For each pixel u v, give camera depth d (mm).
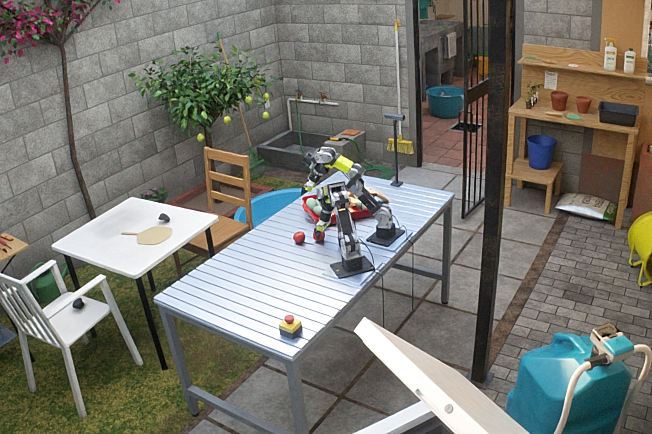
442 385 1401
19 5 3510
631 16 3961
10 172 3742
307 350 2279
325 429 2801
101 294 4055
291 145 6409
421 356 1655
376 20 5248
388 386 3043
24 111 3742
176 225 3377
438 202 3237
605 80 4282
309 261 2784
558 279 3782
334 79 5800
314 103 6074
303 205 3186
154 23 4563
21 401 3048
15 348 3506
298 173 5781
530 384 2310
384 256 2776
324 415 2893
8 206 3777
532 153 4676
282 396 3038
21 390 3134
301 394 2310
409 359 1440
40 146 3915
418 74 5273
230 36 5364
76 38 3971
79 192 4295
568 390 2005
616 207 4474
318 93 5986
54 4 3739
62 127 4044
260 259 2834
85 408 3001
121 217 3535
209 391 3104
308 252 2860
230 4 5260
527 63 4451
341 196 2605
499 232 2588
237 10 5358
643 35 4026
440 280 3909
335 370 3196
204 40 5089
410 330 3459
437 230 4530
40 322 2732
